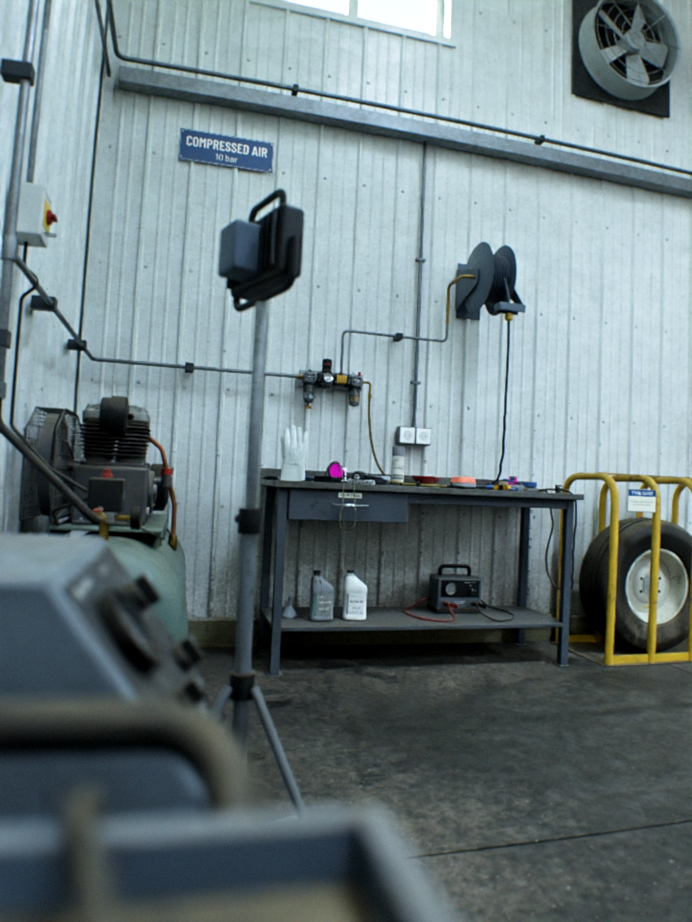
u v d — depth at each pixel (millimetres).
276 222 1205
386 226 3585
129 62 3253
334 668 3009
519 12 3838
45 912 191
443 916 169
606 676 3049
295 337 3437
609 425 3916
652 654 3297
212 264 3337
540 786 1868
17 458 2076
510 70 3789
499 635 3675
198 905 200
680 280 4079
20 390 2081
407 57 3643
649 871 1439
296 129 3465
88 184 3016
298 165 3467
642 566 3549
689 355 4076
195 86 3229
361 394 3525
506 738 2233
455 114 3710
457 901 1316
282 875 211
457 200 3694
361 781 1860
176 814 476
